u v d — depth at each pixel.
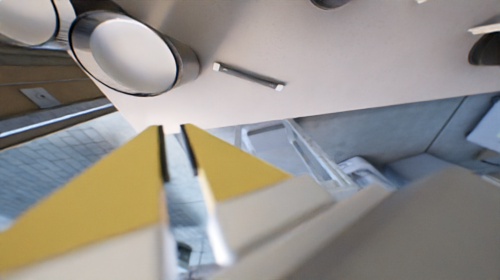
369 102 0.269
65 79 0.413
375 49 0.216
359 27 0.198
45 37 0.121
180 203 2.071
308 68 0.225
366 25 0.197
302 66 0.223
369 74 0.238
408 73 0.241
